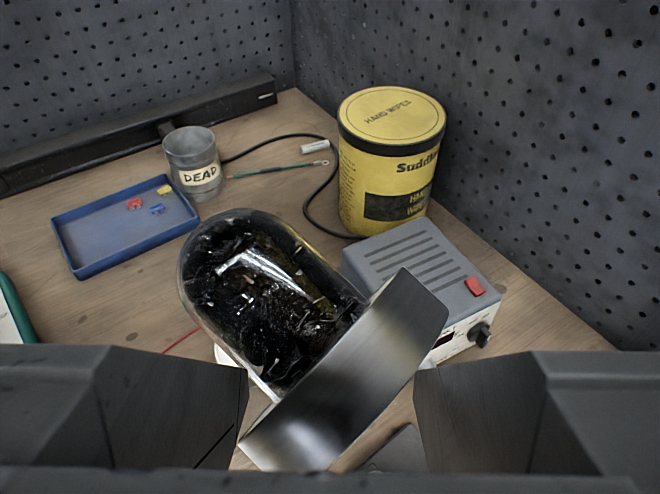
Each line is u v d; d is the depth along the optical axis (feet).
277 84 2.840
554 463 0.166
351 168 1.779
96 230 2.054
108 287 1.847
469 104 1.738
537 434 0.180
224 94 2.547
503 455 0.213
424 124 1.688
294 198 2.204
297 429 0.380
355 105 1.782
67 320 1.742
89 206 2.097
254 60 2.648
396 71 2.018
